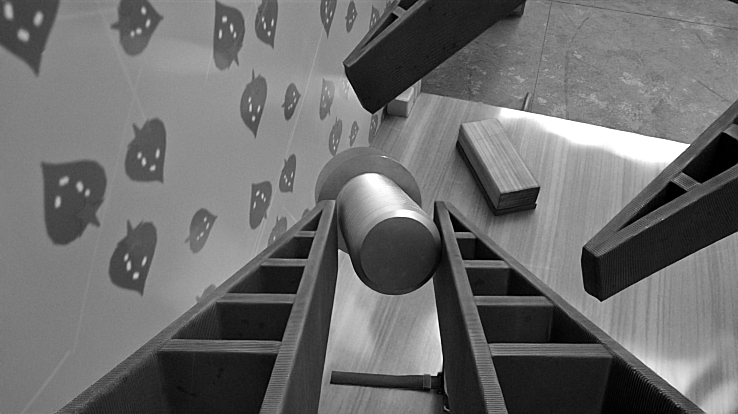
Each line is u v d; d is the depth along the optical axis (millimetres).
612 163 678
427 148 694
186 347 85
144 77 261
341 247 167
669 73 2347
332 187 163
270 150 416
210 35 306
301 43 426
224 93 334
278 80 402
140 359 81
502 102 2198
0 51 187
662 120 2133
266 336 101
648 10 2710
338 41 503
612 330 523
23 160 206
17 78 196
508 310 98
